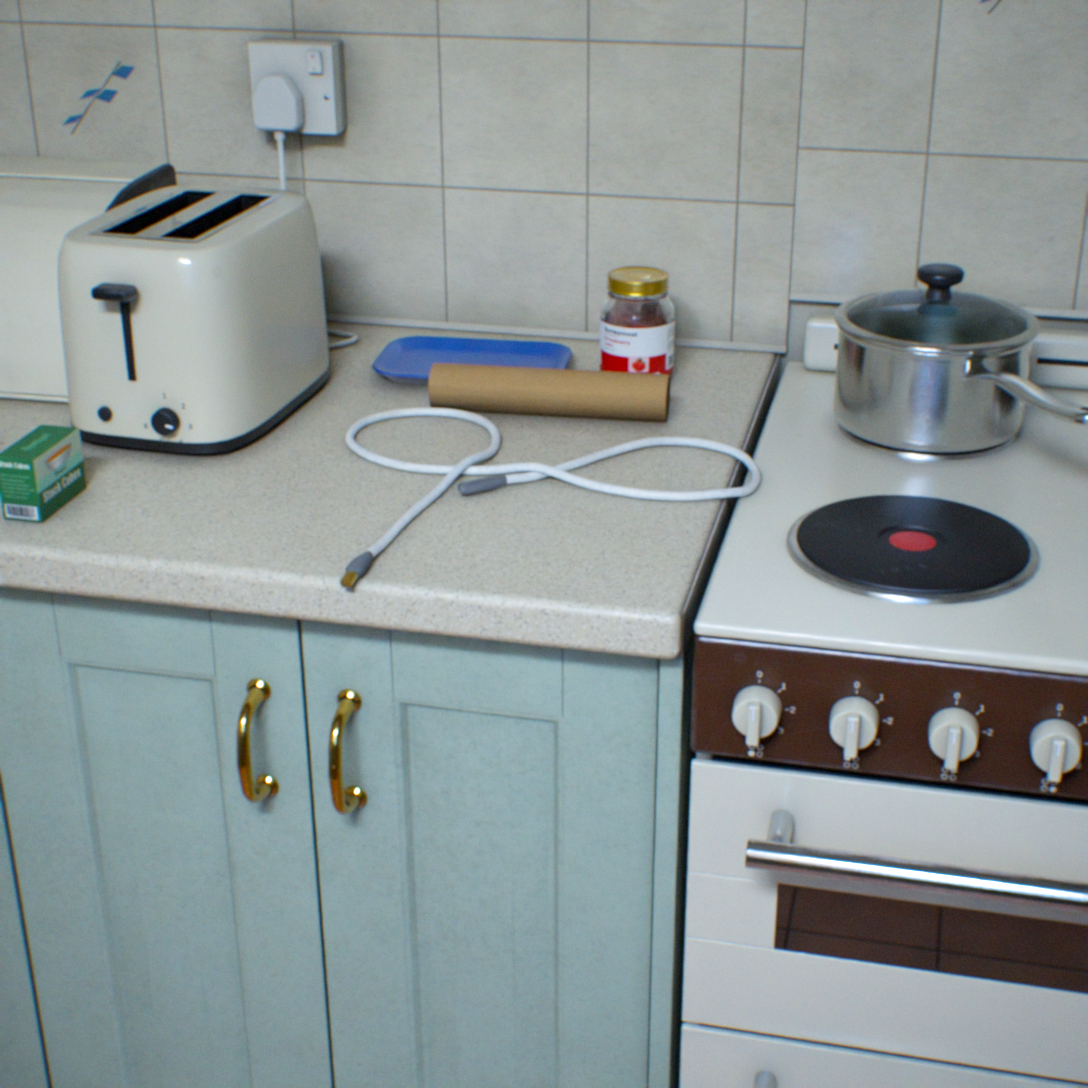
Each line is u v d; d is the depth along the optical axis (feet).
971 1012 4.386
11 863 5.083
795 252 5.686
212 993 5.123
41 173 5.714
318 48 5.654
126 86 5.990
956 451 5.001
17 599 4.668
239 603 4.365
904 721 4.098
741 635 4.096
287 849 4.812
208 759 4.775
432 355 5.758
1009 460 5.017
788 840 4.174
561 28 5.559
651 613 4.115
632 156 5.679
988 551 4.397
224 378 4.912
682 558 4.376
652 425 5.222
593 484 4.758
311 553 4.413
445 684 4.461
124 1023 5.278
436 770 4.597
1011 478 4.896
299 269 5.233
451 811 4.630
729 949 4.480
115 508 4.678
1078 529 4.579
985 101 5.349
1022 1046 4.393
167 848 4.919
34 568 4.469
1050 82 5.282
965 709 4.047
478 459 4.892
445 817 4.649
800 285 5.728
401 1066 5.054
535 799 4.569
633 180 5.711
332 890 4.836
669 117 5.597
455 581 4.263
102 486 4.816
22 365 5.379
